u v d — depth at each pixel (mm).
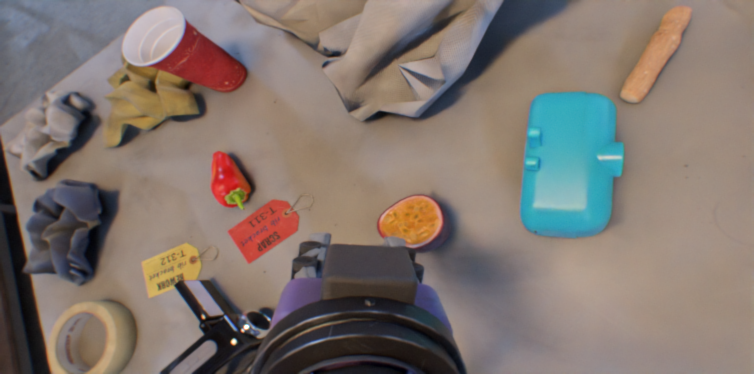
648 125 335
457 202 376
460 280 357
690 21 344
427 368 131
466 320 346
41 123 629
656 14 356
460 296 353
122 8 2039
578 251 329
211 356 365
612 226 325
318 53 486
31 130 602
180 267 475
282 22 457
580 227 265
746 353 275
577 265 326
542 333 323
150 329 468
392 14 369
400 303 146
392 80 418
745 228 293
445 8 382
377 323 134
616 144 263
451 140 395
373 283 146
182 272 472
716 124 317
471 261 358
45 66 2159
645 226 316
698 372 282
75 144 613
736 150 308
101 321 498
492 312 340
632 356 298
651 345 295
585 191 260
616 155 259
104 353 450
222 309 414
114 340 450
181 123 541
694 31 341
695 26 342
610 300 312
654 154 327
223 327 370
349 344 128
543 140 276
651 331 298
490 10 326
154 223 510
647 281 307
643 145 332
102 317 466
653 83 342
